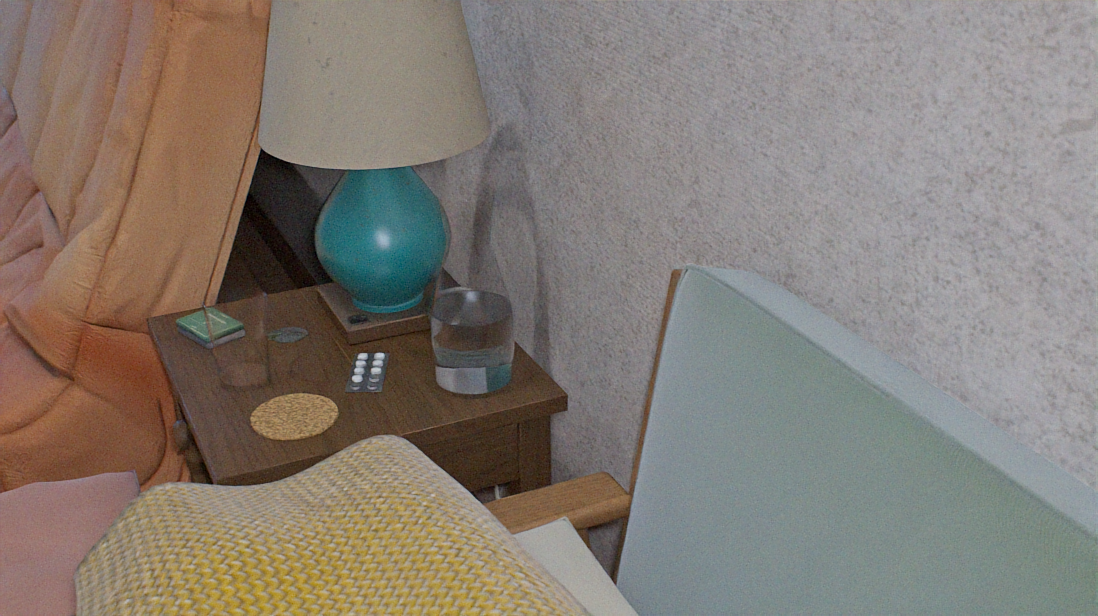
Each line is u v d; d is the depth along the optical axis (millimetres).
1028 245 883
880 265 1036
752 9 1130
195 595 842
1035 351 897
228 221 1761
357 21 1391
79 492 1511
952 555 839
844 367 955
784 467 994
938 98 936
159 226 1727
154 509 950
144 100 1688
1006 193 893
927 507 862
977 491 828
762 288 1097
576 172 1531
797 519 980
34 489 1512
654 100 1323
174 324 1638
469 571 833
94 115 1870
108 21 1883
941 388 997
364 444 1046
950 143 934
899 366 977
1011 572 795
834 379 955
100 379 1779
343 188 1556
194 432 1415
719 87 1205
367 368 1523
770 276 1188
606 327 1540
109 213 1726
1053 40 828
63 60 2017
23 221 2277
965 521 832
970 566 825
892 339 1041
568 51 1486
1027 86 856
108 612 873
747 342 1043
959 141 925
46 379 1807
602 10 1389
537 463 1506
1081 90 815
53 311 1755
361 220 1536
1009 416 934
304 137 1437
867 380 932
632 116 1374
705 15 1202
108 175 1735
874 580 905
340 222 1545
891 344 1044
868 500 911
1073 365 867
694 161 1274
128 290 1744
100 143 1859
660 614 1169
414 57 1418
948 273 964
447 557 849
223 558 870
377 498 931
